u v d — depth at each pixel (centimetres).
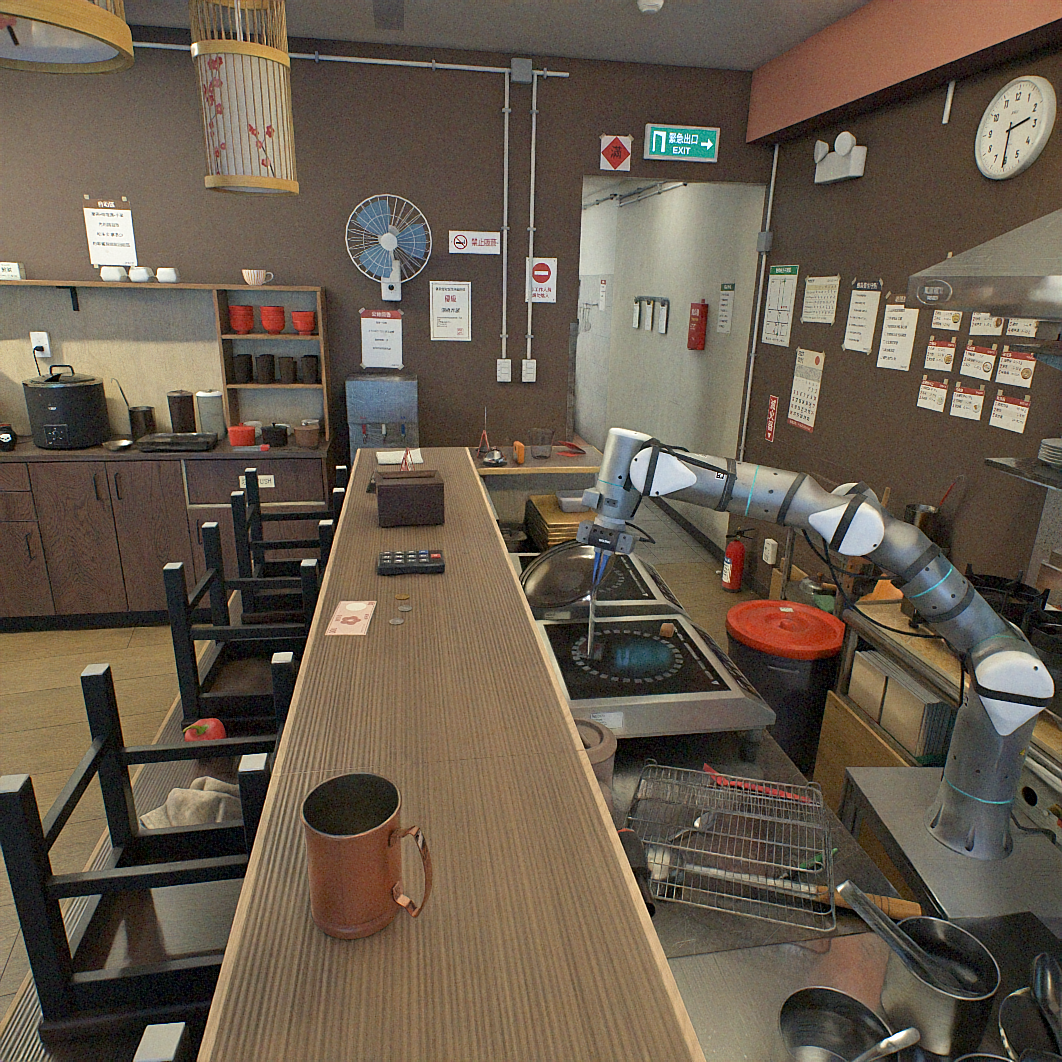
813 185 363.0
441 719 104.3
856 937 109.3
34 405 343.9
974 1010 90.0
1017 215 243.5
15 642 357.3
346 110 361.5
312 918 71.4
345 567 158.2
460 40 348.2
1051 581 226.9
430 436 418.2
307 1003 63.1
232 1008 62.5
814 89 329.4
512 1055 59.2
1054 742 157.2
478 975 66.0
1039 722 164.5
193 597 168.2
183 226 365.6
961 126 266.6
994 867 141.3
